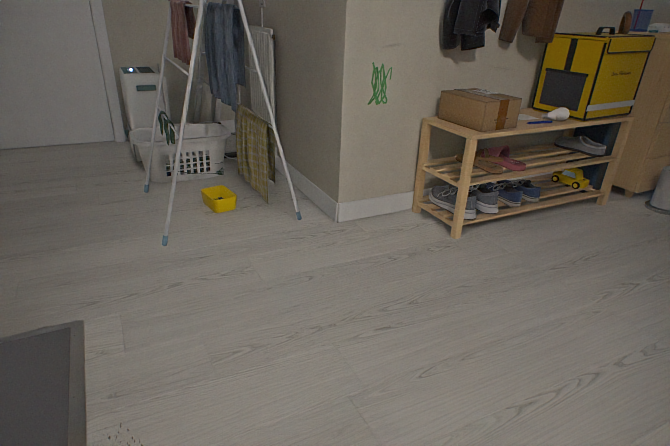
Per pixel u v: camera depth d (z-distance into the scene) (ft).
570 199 7.337
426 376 4.065
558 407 3.811
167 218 5.869
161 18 9.515
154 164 7.737
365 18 5.730
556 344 4.518
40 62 8.933
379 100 6.295
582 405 3.841
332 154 6.586
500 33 6.688
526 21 6.514
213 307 4.855
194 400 3.739
